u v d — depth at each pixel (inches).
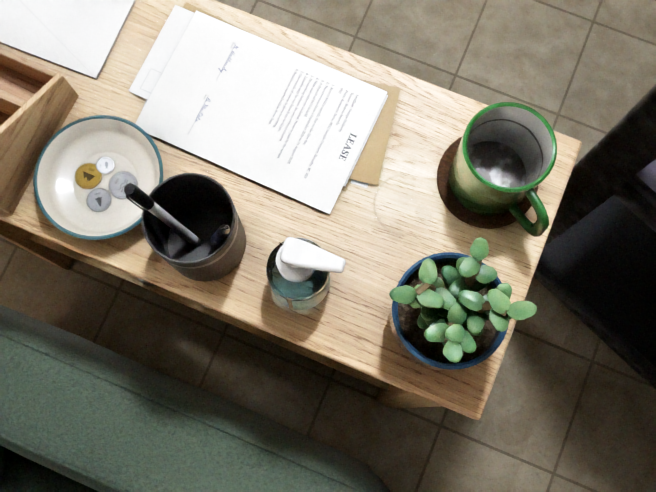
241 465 35.98
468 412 28.72
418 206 30.37
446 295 24.57
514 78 65.16
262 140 30.75
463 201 29.56
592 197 39.00
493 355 29.15
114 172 30.43
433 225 30.20
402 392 38.12
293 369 60.22
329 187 30.34
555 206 30.34
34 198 30.51
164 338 60.77
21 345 37.64
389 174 30.64
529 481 58.40
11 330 38.29
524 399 59.66
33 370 36.96
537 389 59.81
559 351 60.41
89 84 31.50
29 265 62.03
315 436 59.16
